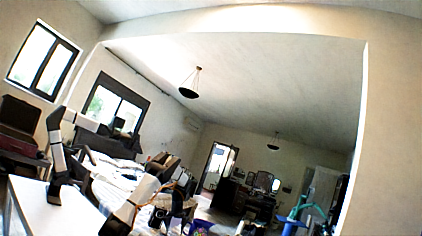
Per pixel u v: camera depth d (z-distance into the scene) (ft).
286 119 14.798
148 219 3.264
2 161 5.749
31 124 7.241
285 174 20.056
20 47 6.213
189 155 24.692
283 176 20.066
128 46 11.715
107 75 13.273
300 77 8.696
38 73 7.557
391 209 2.536
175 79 14.840
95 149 12.832
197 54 10.081
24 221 1.513
